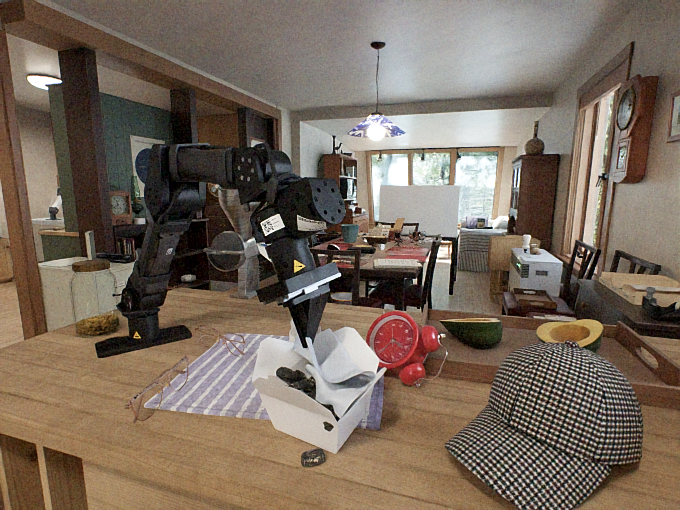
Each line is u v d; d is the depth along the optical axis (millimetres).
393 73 3811
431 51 3204
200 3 2396
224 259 1098
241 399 604
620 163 2326
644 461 475
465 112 4972
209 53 3275
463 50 3177
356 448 496
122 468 501
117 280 2583
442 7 2434
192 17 2591
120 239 3080
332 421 455
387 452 489
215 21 2651
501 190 7898
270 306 1100
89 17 2599
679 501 414
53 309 2583
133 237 3432
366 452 489
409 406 594
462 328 784
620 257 2398
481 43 3025
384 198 4595
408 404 599
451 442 450
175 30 2804
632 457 429
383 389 644
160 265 745
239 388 637
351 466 464
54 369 710
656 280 1689
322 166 6660
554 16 2552
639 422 441
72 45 2610
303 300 476
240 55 3320
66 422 549
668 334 1284
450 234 4392
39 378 676
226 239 1085
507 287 4199
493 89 4394
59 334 881
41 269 2557
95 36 2634
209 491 457
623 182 2232
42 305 2588
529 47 3104
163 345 821
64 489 663
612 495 422
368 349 571
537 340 841
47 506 647
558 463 408
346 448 496
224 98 4105
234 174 528
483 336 761
